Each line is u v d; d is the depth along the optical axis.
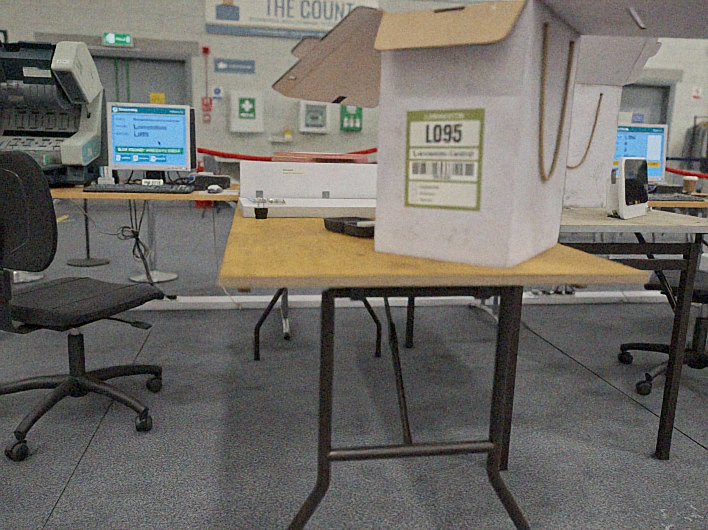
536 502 1.625
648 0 0.814
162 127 2.818
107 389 1.969
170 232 6.219
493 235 0.954
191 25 8.354
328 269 0.907
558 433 2.028
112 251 5.069
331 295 1.007
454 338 3.014
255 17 8.452
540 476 1.755
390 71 1.010
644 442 1.983
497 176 0.935
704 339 2.464
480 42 0.861
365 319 3.298
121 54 8.276
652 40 1.924
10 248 1.683
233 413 2.103
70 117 2.906
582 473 1.779
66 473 1.696
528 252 1.040
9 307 1.732
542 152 1.002
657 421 2.142
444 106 0.966
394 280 0.884
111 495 1.597
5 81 2.539
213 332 2.993
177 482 1.668
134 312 3.298
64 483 1.646
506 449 1.768
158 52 8.340
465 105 0.947
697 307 3.601
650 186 3.409
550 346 2.935
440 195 0.993
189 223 6.946
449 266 0.959
